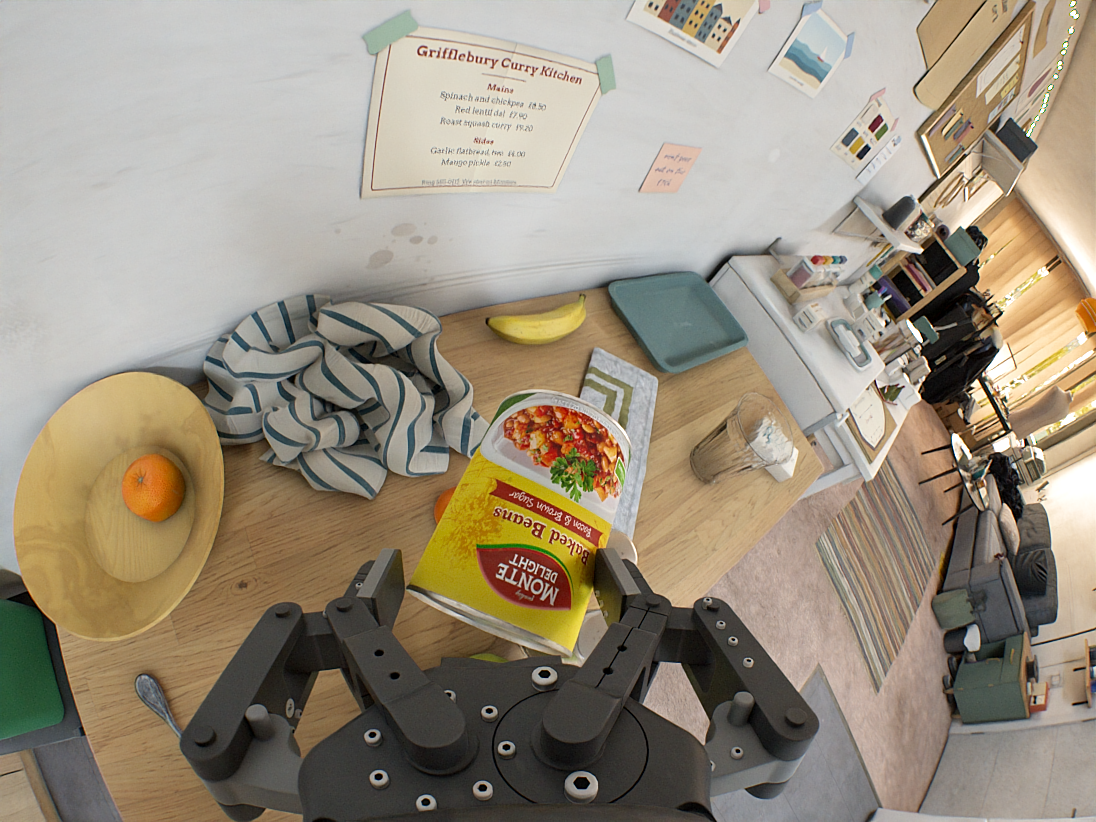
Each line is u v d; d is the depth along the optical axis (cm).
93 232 15.9
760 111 40.4
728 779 5.9
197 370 33.4
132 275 20.8
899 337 110.5
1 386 15.9
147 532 25.4
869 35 30.6
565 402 17.9
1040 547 184.2
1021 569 173.1
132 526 24.9
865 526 200.4
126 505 25.3
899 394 131.4
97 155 12.5
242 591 27.9
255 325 33.6
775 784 6.0
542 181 38.1
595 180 41.6
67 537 20.1
